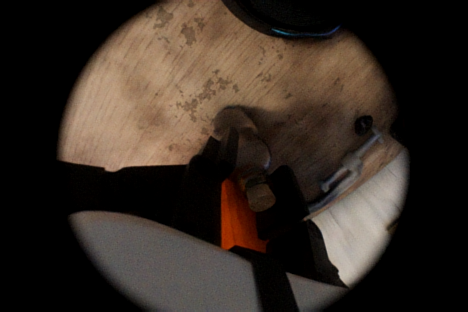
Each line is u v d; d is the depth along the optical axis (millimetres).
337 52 132
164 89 126
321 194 300
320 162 233
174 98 133
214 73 127
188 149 170
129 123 137
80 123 125
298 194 78
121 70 109
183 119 147
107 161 157
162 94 129
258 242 89
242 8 81
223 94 140
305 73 141
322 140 204
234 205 99
